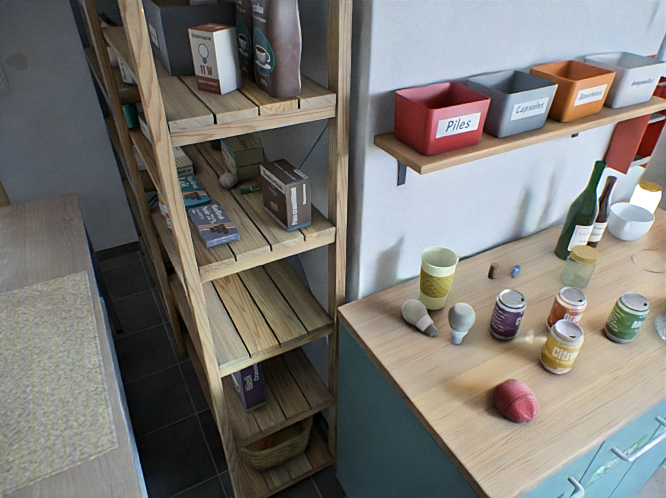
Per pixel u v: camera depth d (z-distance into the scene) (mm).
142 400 2039
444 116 879
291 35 864
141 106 2494
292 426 1835
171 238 1649
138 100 1625
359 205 1114
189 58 1026
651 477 1779
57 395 1133
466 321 1040
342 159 1038
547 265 1360
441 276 1131
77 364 1210
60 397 1128
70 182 2521
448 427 935
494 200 1337
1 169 2332
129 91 1692
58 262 1558
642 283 1298
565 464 891
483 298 1244
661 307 1221
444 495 975
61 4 2108
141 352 2257
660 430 1212
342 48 899
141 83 761
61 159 2440
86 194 2594
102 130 2463
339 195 1088
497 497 825
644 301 1072
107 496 945
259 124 908
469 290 1269
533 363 1068
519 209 1422
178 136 844
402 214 1181
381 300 1235
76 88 2306
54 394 1135
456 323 1048
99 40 1412
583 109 1076
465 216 1310
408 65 957
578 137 1375
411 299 1162
